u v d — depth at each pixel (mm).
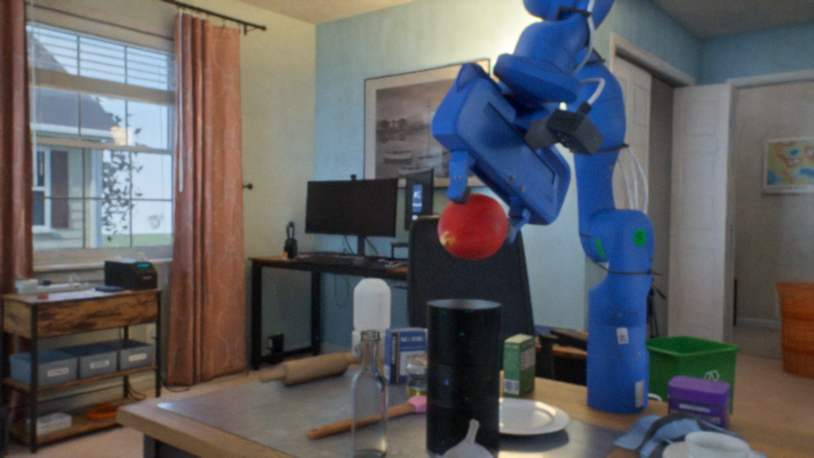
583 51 1027
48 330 2848
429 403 850
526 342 1137
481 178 685
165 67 3872
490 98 644
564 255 3565
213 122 4017
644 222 1039
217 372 4066
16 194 3104
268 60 4445
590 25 709
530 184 696
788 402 3712
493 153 651
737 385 4054
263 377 1140
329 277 4732
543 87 650
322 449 869
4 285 3167
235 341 4143
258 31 4373
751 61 4862
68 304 2909
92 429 3014
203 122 3903
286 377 1170
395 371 1194
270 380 1149
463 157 637
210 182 3917
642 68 4220
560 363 2293
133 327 3741
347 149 4594
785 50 4726
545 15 753
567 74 643
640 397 1051
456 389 820
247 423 971
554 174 729
